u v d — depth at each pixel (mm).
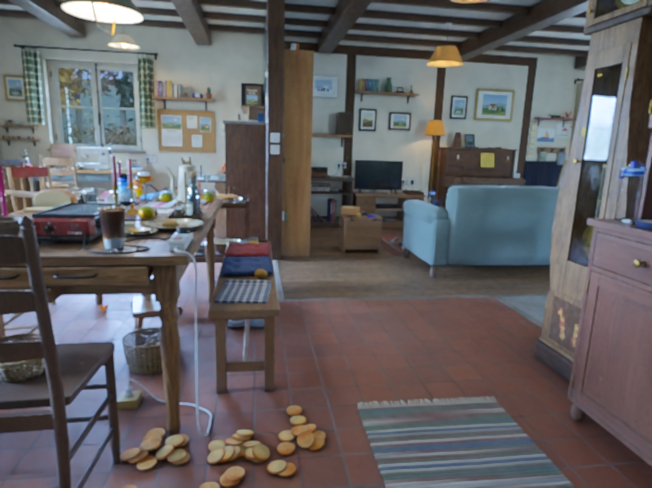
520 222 4126
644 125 1982
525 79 7087
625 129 1986
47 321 1114
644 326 1618
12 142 6197
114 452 1622
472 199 4020
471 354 2613
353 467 1655
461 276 4251
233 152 4503
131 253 1582
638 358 1644
